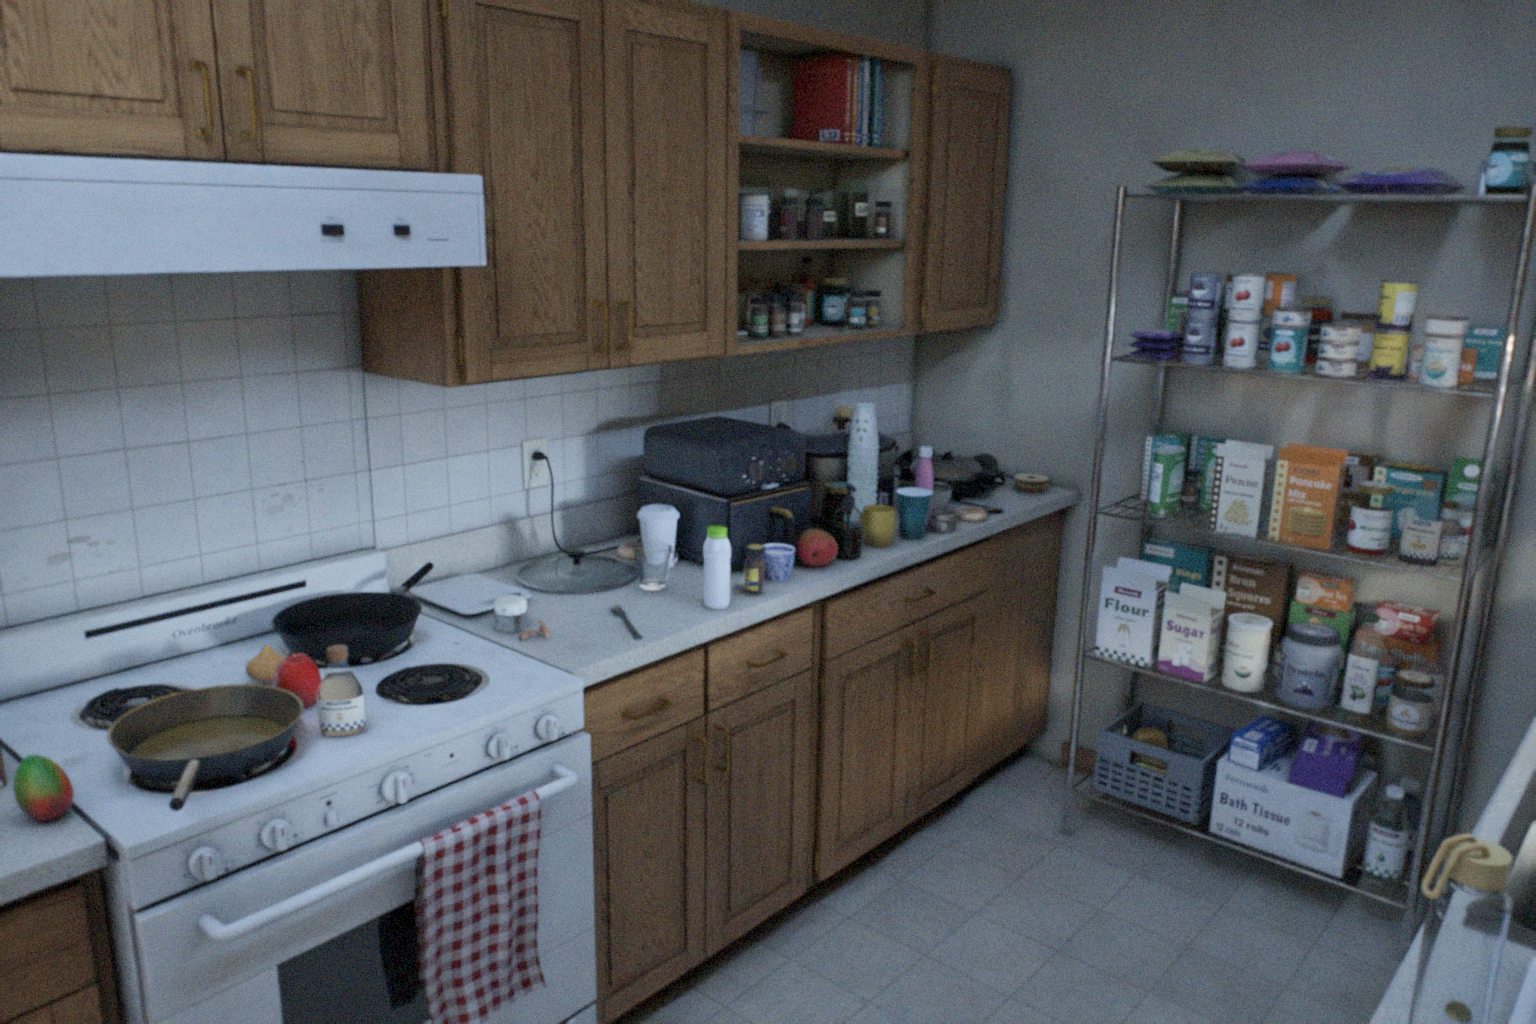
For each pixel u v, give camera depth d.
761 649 2.525
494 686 2.004
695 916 2.512
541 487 2.748
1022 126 3.460
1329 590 3.025
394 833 1.774
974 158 3.352
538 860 2.013
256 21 1.775
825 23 3.241
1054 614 3.671
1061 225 3.435
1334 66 2.891
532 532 2.736
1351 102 2.880
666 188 2.467
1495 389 2.452
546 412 2.721
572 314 2.333
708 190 2.559
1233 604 3.195
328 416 2.311
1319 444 3.071
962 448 3.795
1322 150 2.942
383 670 2.065
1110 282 2.960
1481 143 2.719
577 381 2.776
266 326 2.184
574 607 2.413
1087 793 3.576
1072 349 3.482
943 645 3.132
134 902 1.504
